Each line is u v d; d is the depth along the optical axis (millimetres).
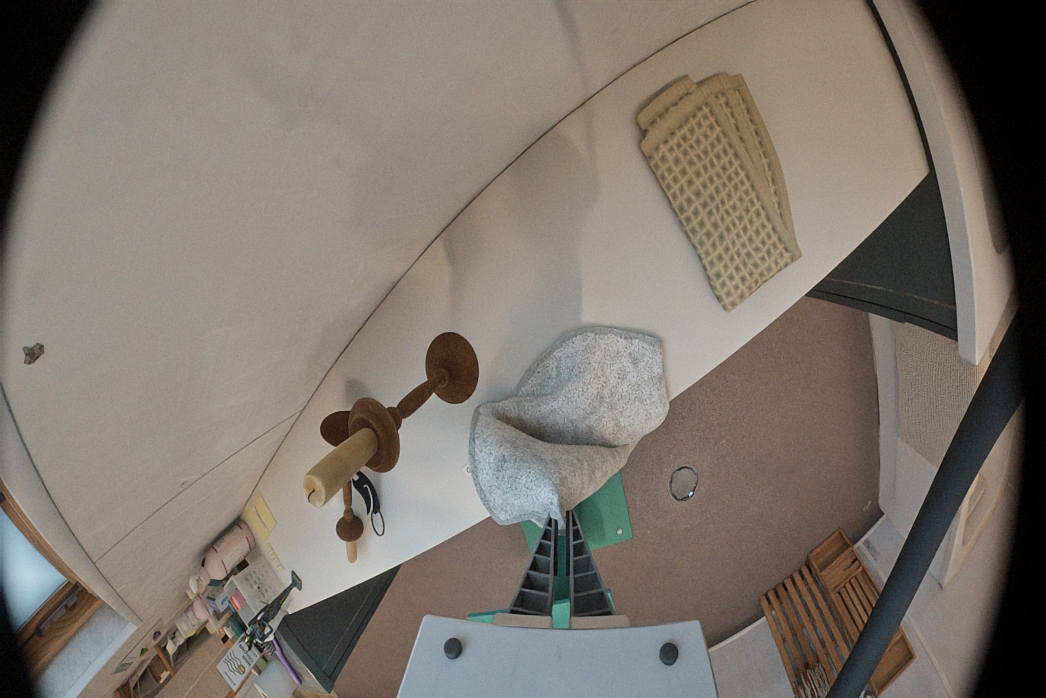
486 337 287
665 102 181
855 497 847
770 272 188
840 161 147
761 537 1033
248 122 61
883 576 615
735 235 193
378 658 1952
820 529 940
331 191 123
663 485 1088
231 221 84
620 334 253
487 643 88
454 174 197
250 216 92
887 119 101
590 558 138
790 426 889
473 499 341
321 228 139
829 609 791
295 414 363
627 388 259
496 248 263
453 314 288
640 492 1117
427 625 95
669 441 1038
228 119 54
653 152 197
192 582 356
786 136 164
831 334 749
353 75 79
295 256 138
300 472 411
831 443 843
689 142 183
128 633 260
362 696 2328
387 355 317
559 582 785
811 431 864
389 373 323
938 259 114
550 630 89
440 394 307
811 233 181
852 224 160
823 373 796
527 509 180
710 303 230
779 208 177
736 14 141
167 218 56
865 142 126
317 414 368
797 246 172
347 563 441
